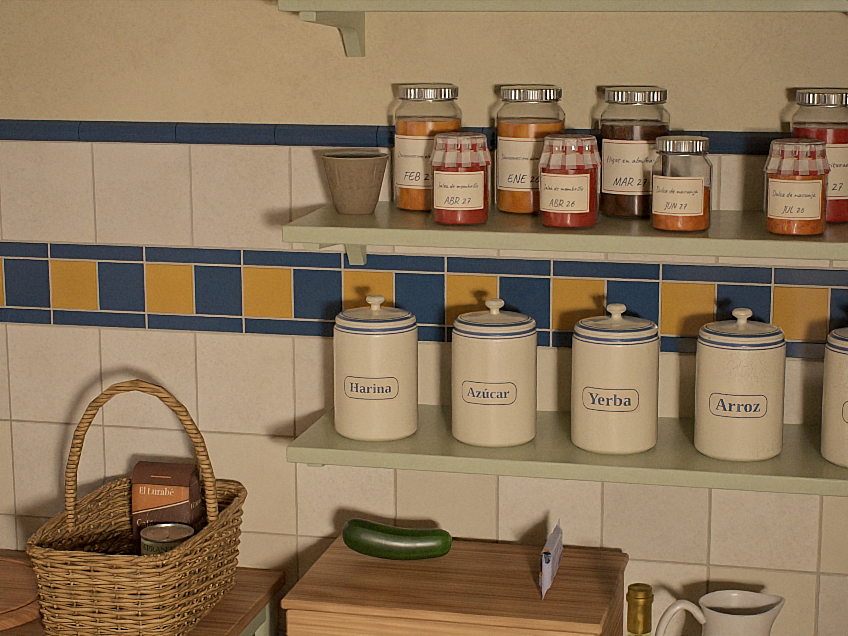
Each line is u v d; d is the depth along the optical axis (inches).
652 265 95.34
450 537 95.02
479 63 95.74
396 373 91.30
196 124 99.78
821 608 96.72
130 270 102.41
